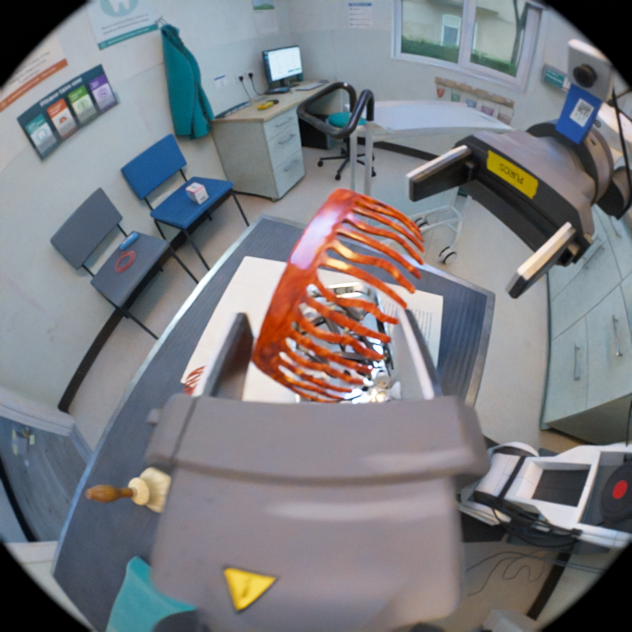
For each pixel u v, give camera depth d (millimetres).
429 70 1397
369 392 391
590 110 68
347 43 1456
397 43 1339
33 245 767
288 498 54
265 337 132
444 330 430
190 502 51
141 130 1070
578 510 183
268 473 57
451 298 461
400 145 2205
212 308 494
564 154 104
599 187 99
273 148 1536
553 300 1177
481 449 62
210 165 1718
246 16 1045
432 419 65
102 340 1412
